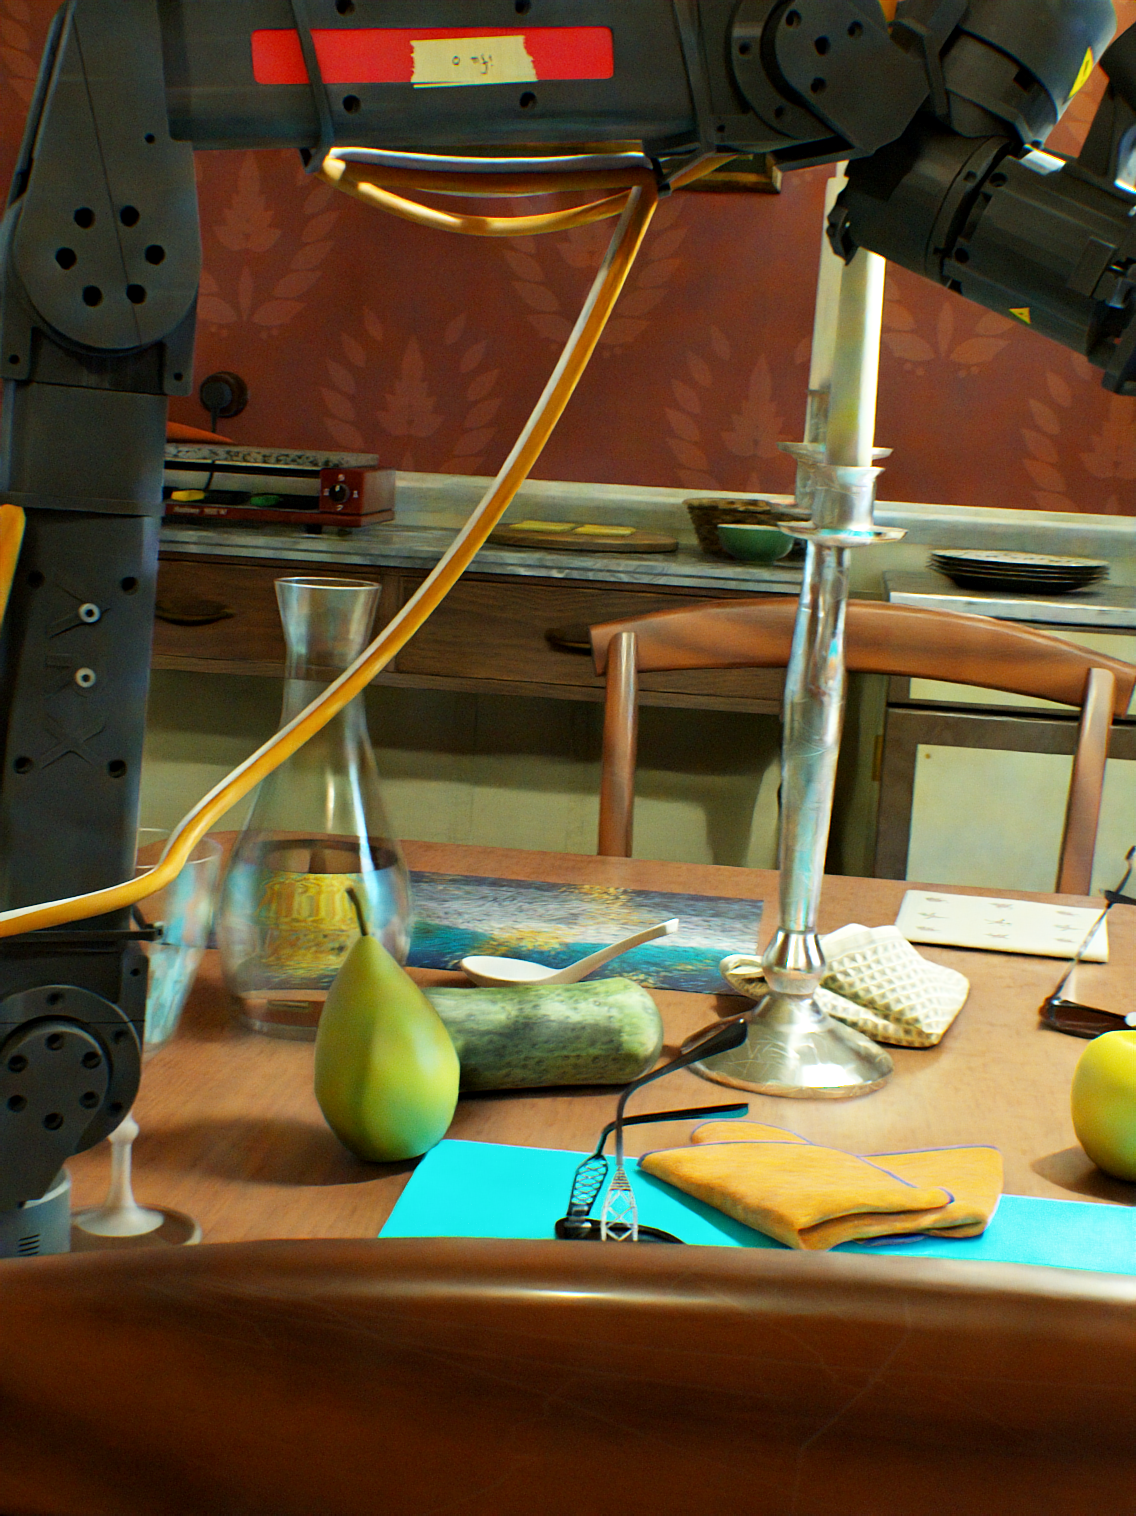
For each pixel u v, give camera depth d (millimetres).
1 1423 410
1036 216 741
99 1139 715
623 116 719
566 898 1499
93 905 693
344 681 784
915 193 759
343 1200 913
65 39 643
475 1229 883
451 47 696
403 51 691
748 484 3226
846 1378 371
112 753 698
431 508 3284
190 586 2870
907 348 3166
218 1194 912
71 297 654
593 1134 1015
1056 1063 1174
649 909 1480
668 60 720
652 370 3219
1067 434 3155
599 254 3203
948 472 3186
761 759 3287
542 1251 385
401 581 2830
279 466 3304
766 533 2784
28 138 701
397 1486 386
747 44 724
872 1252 883
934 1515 372
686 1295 374
